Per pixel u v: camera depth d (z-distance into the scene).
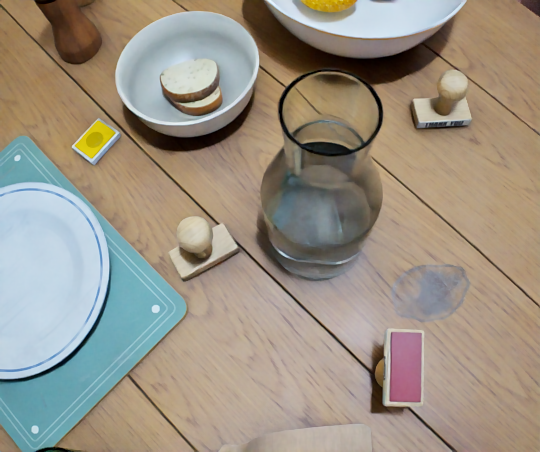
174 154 0.540
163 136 0.548
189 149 0.542
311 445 0.427
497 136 0.540
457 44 0.583
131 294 0.485
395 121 0.548
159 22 0.521
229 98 0.546
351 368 0.463
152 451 0.441
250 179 0.528
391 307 0.481
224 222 0.513
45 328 0.468
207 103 0.531
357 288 0.488
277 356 0.468
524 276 0.487
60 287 0.483
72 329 0.457
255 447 0.386
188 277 0.484
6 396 0.453
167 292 0.485
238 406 0.454
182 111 0.543
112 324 0.476
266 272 0.502
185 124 0.476
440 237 0.503
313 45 0.517
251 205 0.519
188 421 0.450
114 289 0.487
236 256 0.501
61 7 0.505
